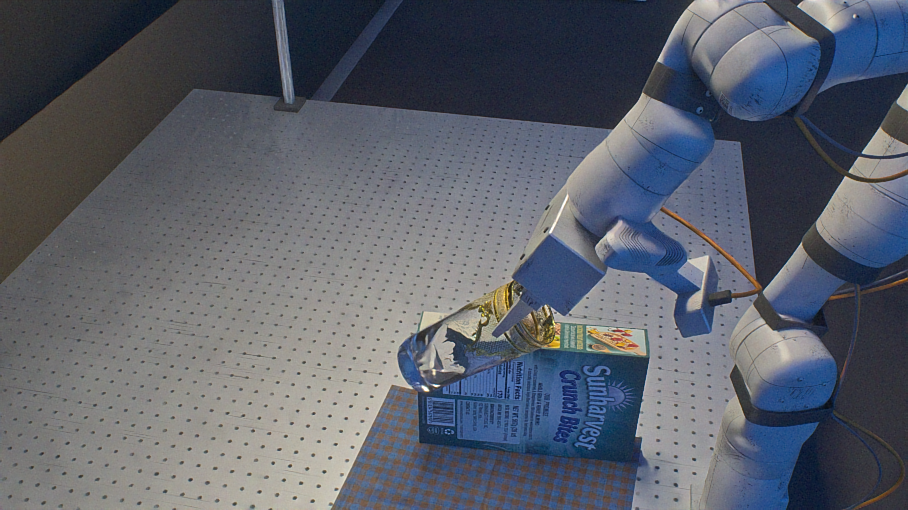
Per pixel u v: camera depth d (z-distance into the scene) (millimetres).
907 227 833
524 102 3811
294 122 2026
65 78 2137
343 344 1423
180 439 1262
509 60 4158
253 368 1379
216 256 1613
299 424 1285
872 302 2730
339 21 4042
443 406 1205
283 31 1969
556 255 709
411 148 1931
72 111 2180
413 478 1205
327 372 1372
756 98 613
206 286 1543
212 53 2865
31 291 1531
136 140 2485
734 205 1751
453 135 1978
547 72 4053
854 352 2548
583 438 1210
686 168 681
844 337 2600
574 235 718
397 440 1260
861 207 845
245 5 3058
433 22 4529
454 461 1229
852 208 852
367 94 3871
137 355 1402
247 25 3095
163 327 1456
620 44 4308
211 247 1636
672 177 685
